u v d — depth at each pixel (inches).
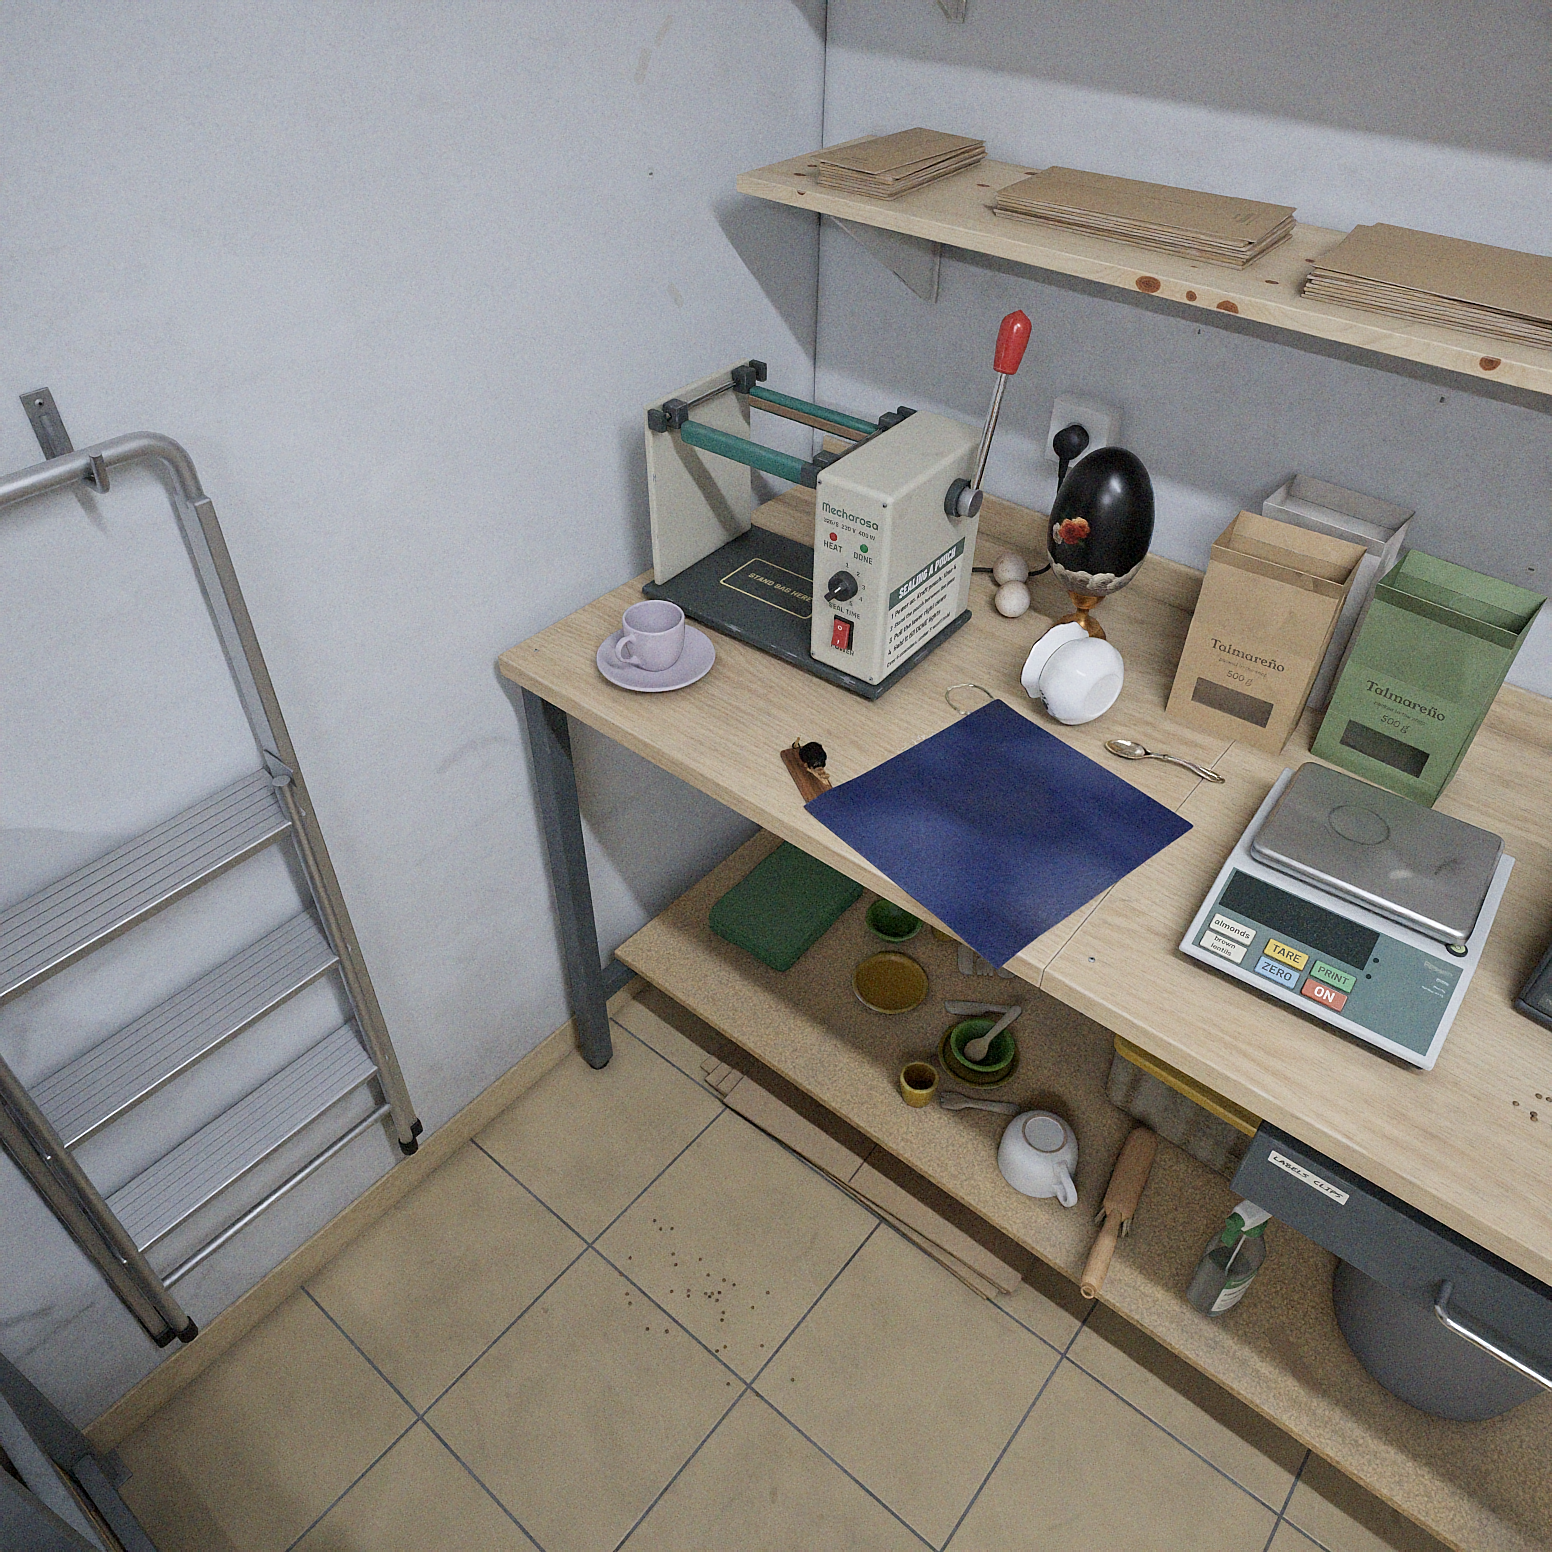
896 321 65.88
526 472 56.90
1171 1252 63.55
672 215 57.12
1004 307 61.17
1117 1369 67.12
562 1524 60.93
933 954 79.27
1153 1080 68.88
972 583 64.68
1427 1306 40.74
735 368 59.40
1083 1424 64.87
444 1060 72.32
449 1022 71.05
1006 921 45.77
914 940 80.19
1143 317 56.69
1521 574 51.60
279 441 46.11
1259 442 56.14
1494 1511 54.18
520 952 73.71
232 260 41.70
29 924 45.04
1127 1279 62.40
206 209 40.28
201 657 47.50
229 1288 65.66
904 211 50.64
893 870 47.84
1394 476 52.96
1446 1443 56.39
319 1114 60.42
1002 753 53.50
